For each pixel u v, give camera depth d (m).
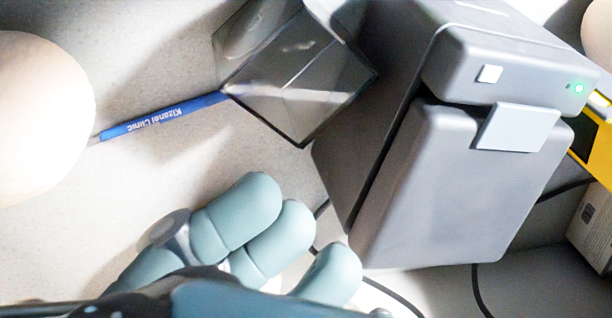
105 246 0.433
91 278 0.442
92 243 0.426
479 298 0.533
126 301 0.062
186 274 0.076
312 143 0.465
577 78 0.358
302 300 0.065
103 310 0.060
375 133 0.370
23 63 0.280
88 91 0.314
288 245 0.142
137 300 0.063
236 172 0.448
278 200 0.138
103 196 0.410
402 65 0.356
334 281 0.140
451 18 0.342
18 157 0.268
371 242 0.352
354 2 0.414
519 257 0.672
